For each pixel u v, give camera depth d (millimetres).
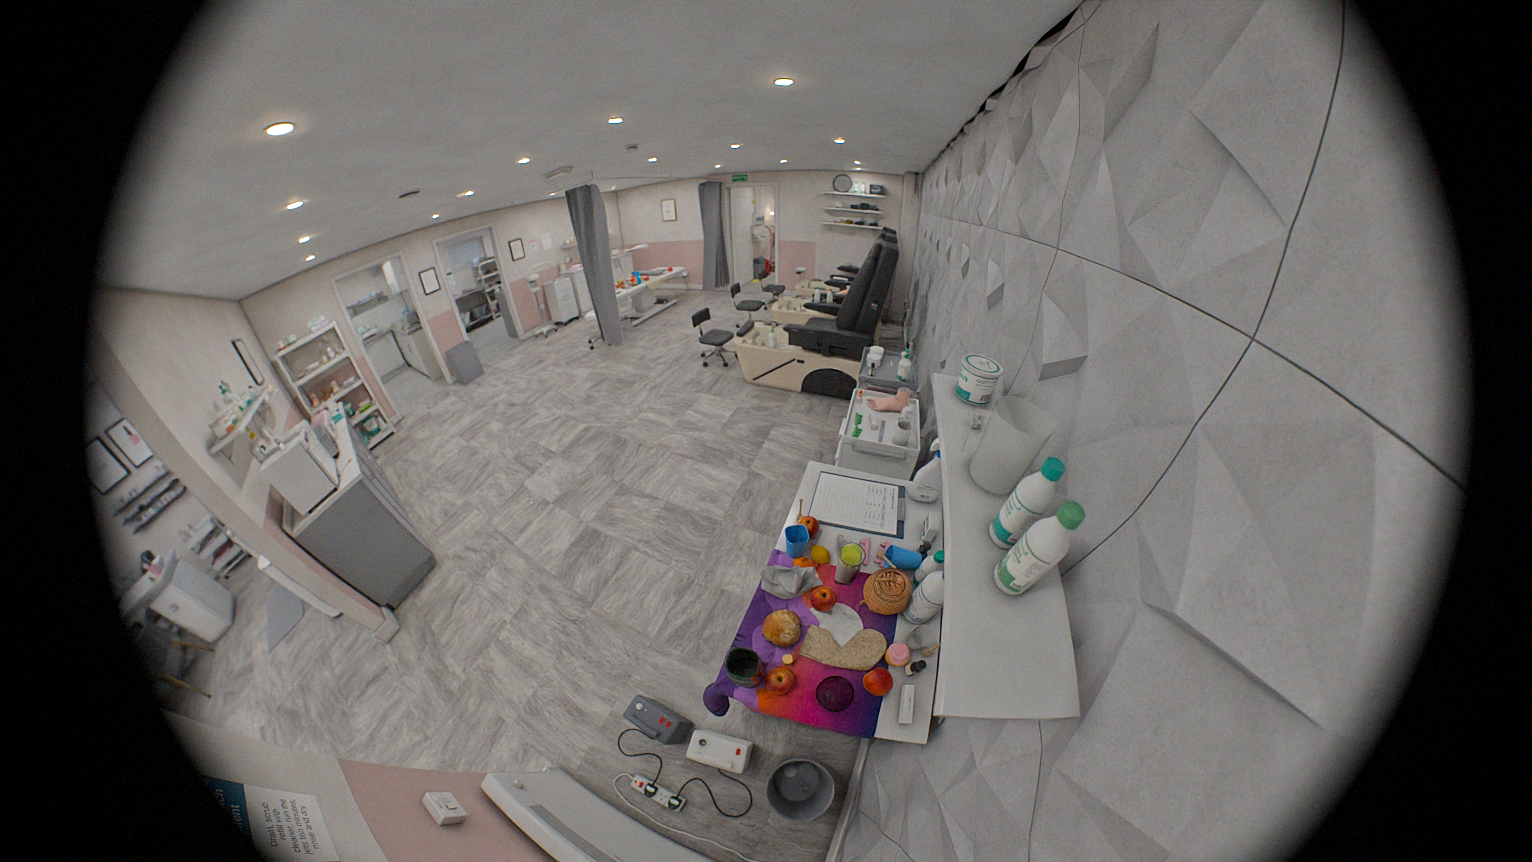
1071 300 477
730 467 2334
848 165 3706
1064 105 378
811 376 3030
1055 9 250
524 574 1459
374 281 3173
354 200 706
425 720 574
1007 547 390
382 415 2374
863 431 1487
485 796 277
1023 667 247
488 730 682
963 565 385
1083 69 279
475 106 586
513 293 4174
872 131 1749
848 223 4660
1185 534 155
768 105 1305
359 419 1925
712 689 569
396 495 1574
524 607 1287
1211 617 93
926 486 991
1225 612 83
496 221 3484
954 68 665
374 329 3229
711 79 919
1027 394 658
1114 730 126
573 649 1160
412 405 2932
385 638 781
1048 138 469
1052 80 397
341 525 743
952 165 1686
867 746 803
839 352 2859
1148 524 219
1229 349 138
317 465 652
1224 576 99
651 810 598
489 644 1047
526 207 3899
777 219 5123
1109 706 152
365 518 893
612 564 1622
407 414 2750
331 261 1425
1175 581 146
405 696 613
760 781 752
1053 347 523
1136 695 131
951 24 433
